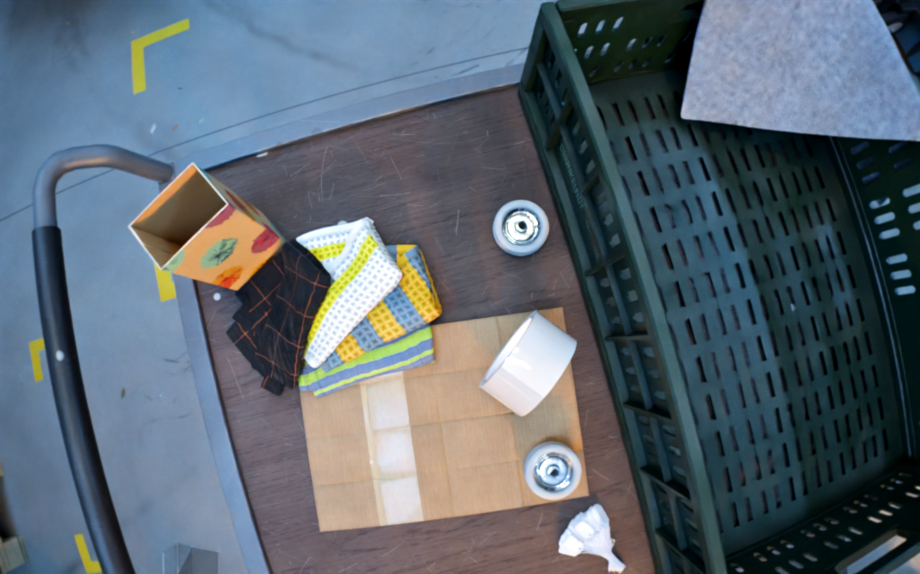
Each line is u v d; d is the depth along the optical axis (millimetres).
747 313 517
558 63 393
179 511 1352
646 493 474
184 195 406
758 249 524
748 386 509
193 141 1465
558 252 536
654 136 537
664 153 548
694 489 349
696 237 538
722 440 503
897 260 1428
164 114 1476
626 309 431
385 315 498
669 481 416
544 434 512
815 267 522
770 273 534
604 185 378
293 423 518
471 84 547
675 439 390
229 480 503
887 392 507
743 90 479
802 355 512
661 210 528
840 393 519
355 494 506
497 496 506
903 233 449
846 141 500
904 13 1323
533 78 486
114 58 1501
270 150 547
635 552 503
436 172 545
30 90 1495
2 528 1334
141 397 1386
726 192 543
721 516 495
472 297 531
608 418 518
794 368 523
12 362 1394
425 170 545
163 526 1346
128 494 1355
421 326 511
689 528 398
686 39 476
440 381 518
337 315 486
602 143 372
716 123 552
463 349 521
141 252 1430
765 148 537
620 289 433
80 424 384
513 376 430
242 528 498
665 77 545
